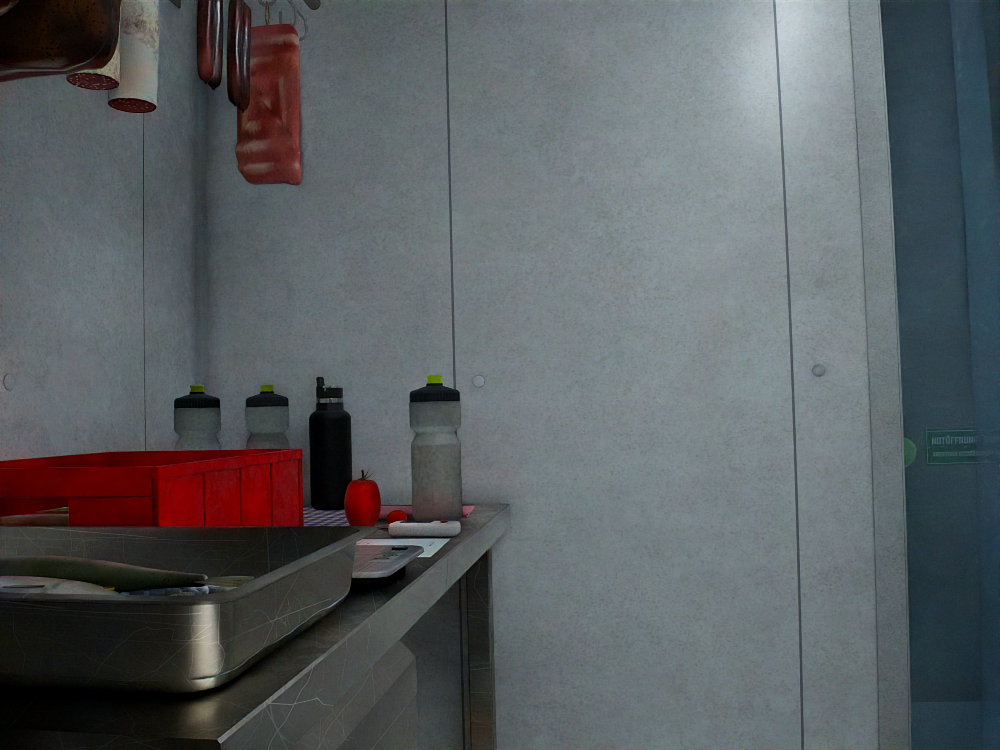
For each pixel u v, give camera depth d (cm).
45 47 78.7
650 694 158.9
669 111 161.7
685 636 158.3
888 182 155.4
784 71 158.9
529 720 161.8
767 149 159.0
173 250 164.1
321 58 171.7
